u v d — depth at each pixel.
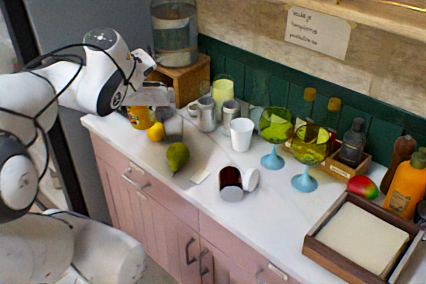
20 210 0.521
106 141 1.478
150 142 1.423
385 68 1.151
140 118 1.158
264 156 1.336
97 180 1.813
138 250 0.775
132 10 1.566
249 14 1.401
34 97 0.632
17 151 0.526
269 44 1.397
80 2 1.399
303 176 1.216
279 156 1.334
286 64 1.386
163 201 1.420
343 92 1.269
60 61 0.892
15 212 0.514
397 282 0.977
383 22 0.887
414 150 1.087
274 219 1.138
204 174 1.280
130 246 0.769
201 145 1.399
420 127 1.146
